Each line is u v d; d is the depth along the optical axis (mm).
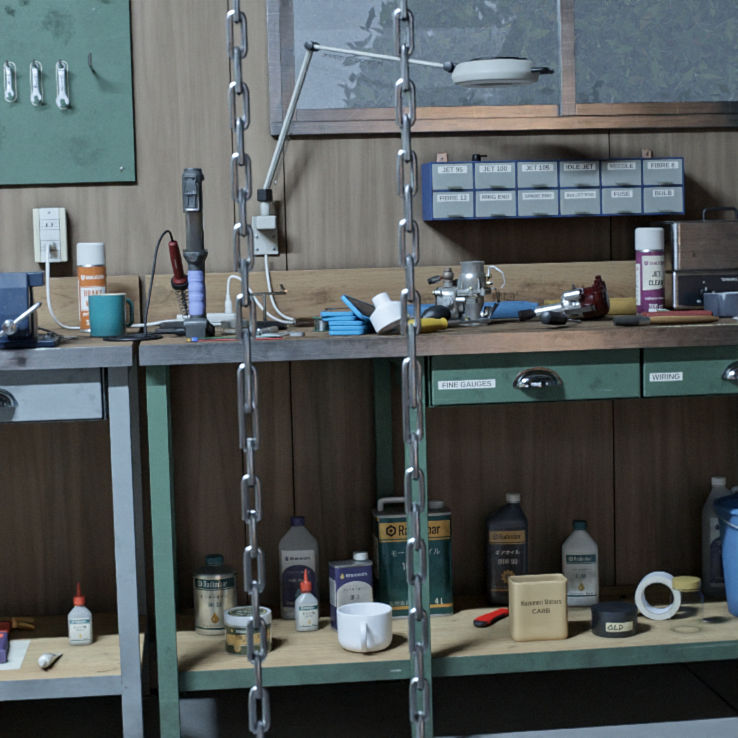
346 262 3870
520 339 3265
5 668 3373
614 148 3920
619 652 3417
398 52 970
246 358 971
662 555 4018
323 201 3852
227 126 3813
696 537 4024
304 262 3859
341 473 3910
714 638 3465
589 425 3969
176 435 3859
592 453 3976
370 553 3935
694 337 3305
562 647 3430
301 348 3217
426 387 3322
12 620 3707
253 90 3812
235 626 3426
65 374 3194
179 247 3823
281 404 3881
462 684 3877
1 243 3776
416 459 988
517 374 3296
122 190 3798
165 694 3277
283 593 3734
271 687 3894
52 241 3742
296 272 3838
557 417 3959
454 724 3568
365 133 3847
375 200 3865
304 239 3854
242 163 961
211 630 3603
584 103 3929
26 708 3766
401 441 3920
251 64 3807
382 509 3745
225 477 3881
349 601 3609
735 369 3329
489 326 3471
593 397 3317
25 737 3548
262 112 3819
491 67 3460
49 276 3795
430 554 3715
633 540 4006
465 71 3488
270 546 3906
